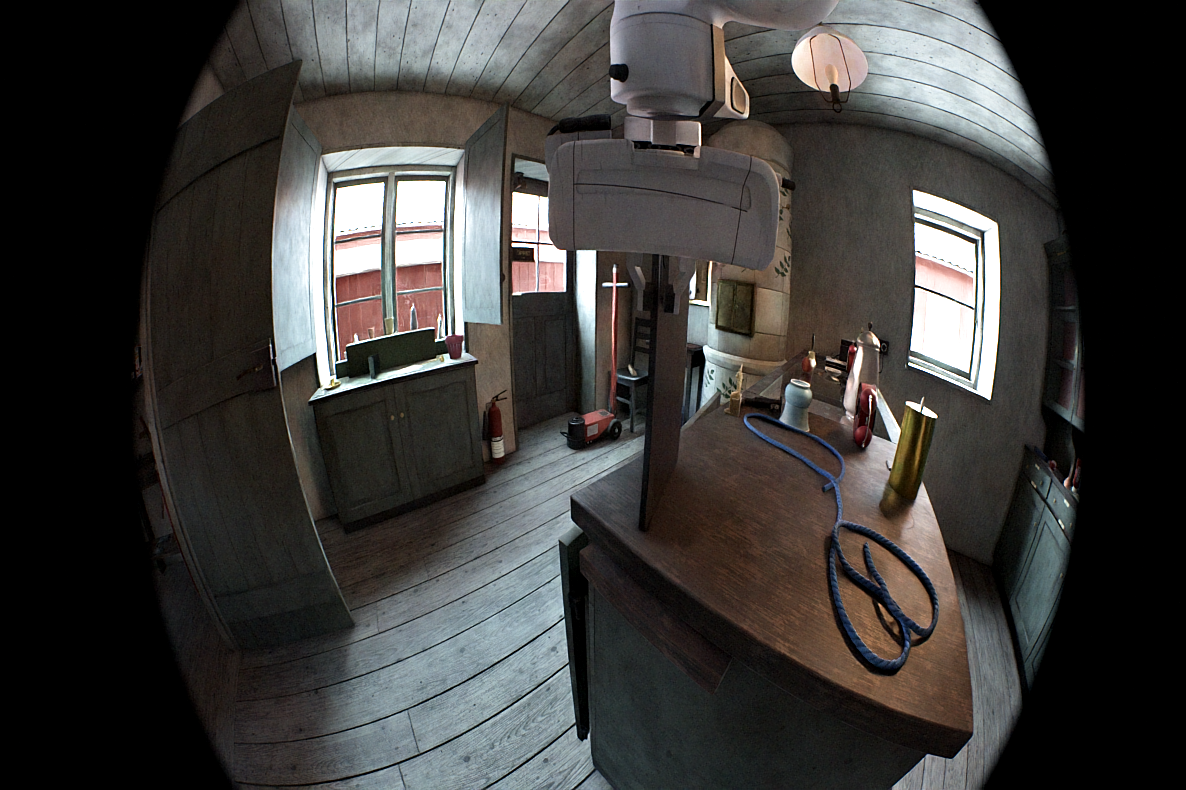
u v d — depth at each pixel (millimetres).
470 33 942
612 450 2618
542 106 1864
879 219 1220
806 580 226
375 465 1377
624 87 145
